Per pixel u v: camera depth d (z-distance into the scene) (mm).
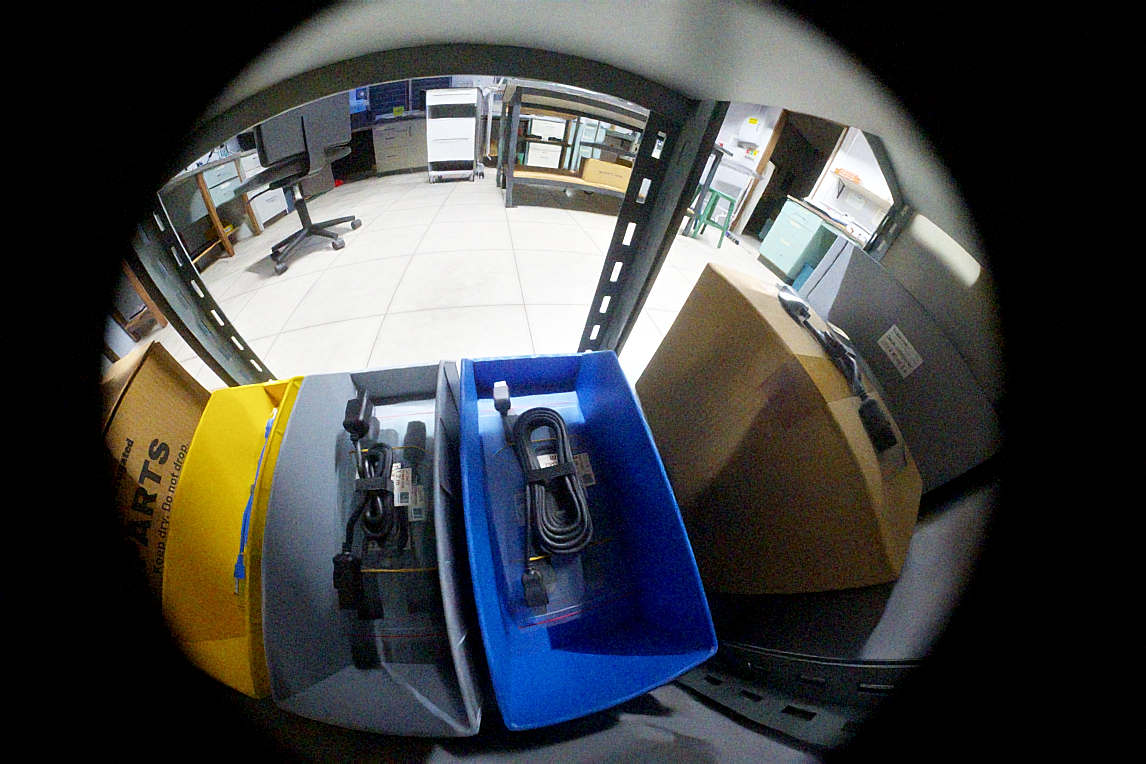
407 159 1976
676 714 101
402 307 608
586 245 1031
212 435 126
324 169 1584
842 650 66
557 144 1438
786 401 155
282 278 645
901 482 93
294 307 556
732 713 76
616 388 248
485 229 1001
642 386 381
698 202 1356
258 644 51
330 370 456
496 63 81
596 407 303
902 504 80
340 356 482
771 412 171
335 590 149
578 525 207
